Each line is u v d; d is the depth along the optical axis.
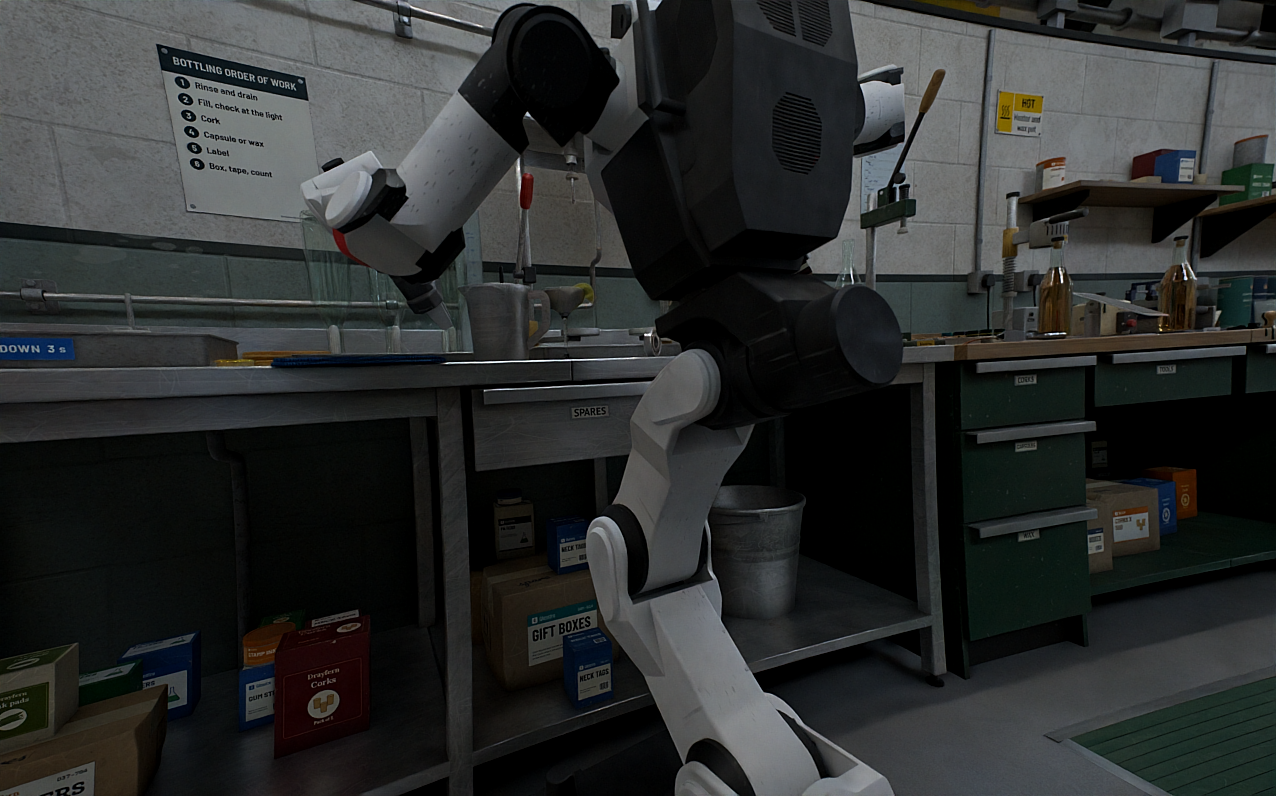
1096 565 1.961
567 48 0.655
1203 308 2.543
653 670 0.919
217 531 1.509
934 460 1.584
